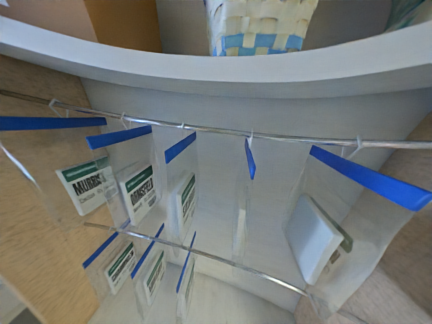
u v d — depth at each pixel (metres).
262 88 0.168
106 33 0.225
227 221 0.615
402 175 0.367
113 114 0.347
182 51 0.403
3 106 0.406
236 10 0.155
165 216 0.711
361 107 0.362
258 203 0.536
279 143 0.431
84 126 0.429
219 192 0.564
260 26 0.168
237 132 0.286
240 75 0.127
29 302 0.499
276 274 0.661
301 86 0.148
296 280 0.640
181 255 0.809
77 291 0.610
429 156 0.341
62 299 0.571
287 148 0.431
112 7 0.235
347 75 0.113
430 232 0.330
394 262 0.369
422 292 0.338
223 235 0.656
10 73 0.412
